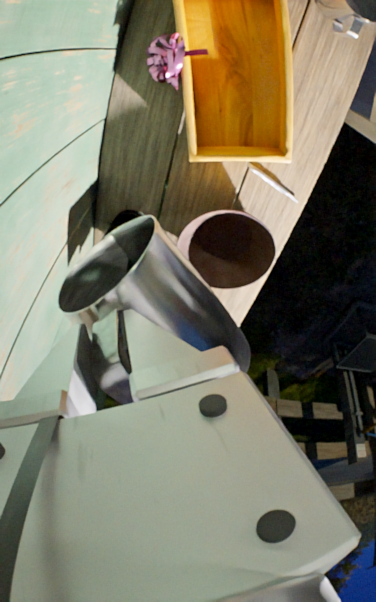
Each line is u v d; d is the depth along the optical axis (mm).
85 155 388
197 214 540
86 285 201
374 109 424
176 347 100
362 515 15537
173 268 157
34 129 213
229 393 65
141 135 432
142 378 80
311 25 250
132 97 381
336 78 314
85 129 345
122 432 59
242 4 238
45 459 53
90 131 369
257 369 2436
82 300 196
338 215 1388
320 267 1659
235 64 322
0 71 120
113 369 115
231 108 379
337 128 381
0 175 189
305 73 321
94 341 130
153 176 488
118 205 535
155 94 377
